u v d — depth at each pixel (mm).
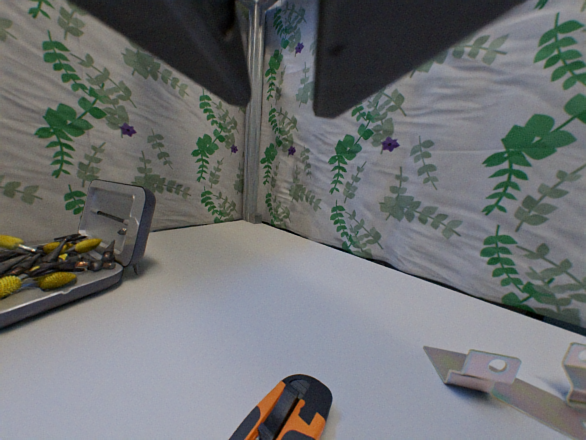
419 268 378
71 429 122
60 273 234
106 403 138
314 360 186
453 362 191
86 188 419
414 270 382
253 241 507
